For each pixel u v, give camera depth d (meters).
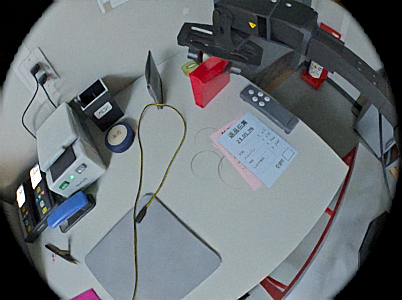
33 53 0.237
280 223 0.306
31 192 0.384
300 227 0.294
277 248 0.285
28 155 0.383
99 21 0.318
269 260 0.276
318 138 0.370
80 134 0.353
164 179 0.373
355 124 1.077
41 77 0.286
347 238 0.271
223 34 0.215
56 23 0.236
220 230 0.318
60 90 0.368
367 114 0.883
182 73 0.511
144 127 0.441
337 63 0.123
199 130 0.418
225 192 0.349
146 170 0.390
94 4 0.272
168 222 0.331
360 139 1.053
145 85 0.510
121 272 0.288
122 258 0.303
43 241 0.326
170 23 0.457
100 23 0.324
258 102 0.409
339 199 0.343
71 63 0.344
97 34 0.341
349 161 0.419
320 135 1.128
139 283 0.276
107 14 0.317
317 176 0.332
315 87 1.303
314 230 0.862
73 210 0.317
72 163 0.304
